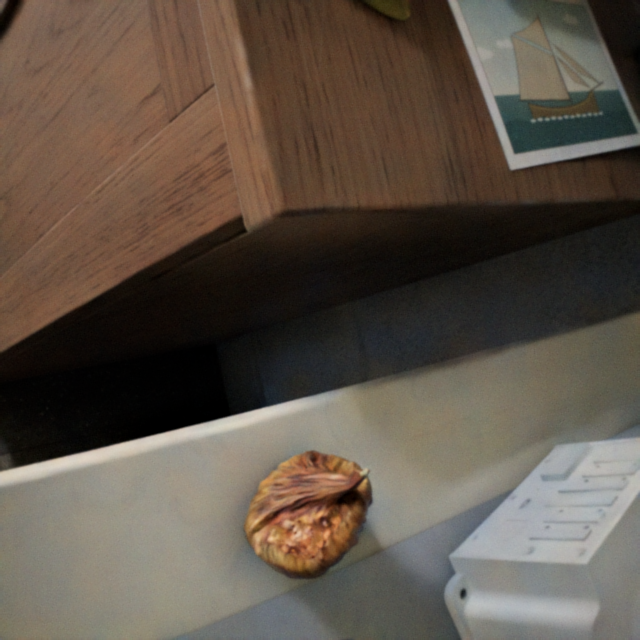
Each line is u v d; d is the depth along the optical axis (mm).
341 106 275
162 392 1082
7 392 945
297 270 480
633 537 298
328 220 273
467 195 310
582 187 370
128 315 517
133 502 251
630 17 462
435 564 328
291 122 259
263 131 251
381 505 317
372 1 293
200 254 351
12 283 531
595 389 432
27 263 497
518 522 335
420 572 322
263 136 251
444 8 328
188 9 296
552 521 318
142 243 354
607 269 636
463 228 451
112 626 237
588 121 387
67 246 432
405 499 326
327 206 262
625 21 455
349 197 269
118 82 371
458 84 322
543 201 346
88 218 402
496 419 372
